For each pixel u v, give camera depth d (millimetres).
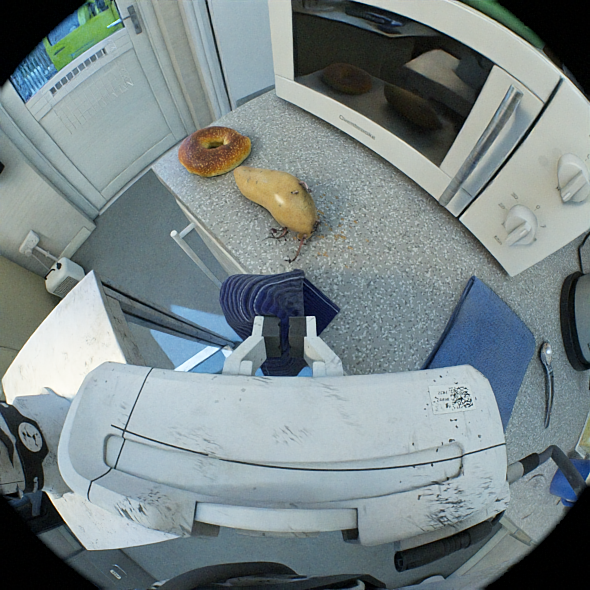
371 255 298
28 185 765
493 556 541
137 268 1294
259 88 1361
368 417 91
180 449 80
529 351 239
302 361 208
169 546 839
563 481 147
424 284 287
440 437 80
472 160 178
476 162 177
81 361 281
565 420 213
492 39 83
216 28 801
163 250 1317
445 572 679
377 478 74
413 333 272
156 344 1180
